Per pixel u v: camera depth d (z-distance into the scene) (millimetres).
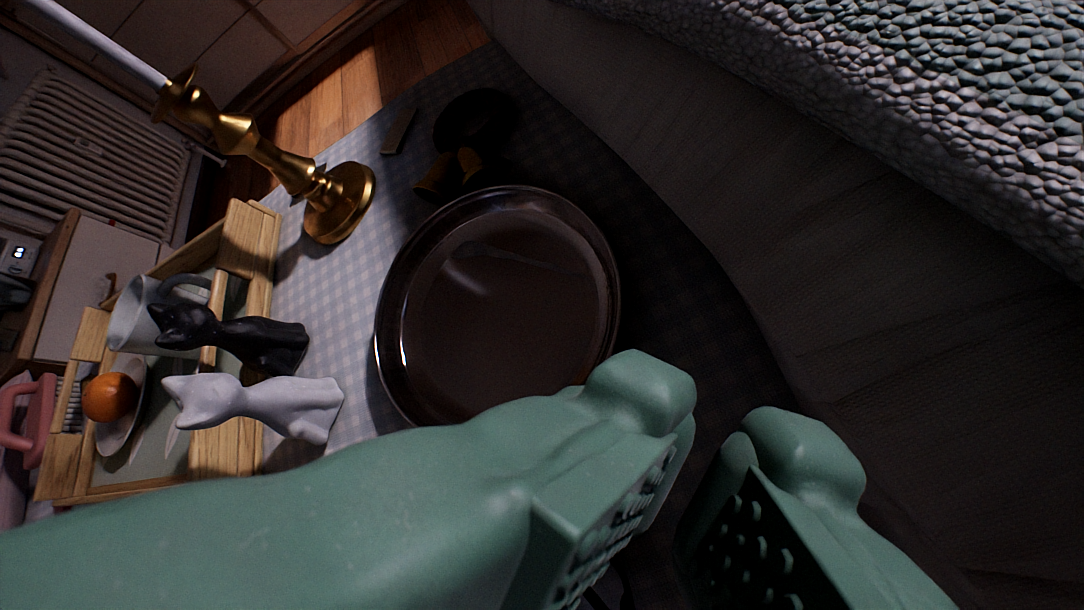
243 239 319
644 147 121
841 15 62
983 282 60
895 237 71
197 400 172
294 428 225
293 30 1471
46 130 1023
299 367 294
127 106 1394
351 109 1391
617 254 224
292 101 1653
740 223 96
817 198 81
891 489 77
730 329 188
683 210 110
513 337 230
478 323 241
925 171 56
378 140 353
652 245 219
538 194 234
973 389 61
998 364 58
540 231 248
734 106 96
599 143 254
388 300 252
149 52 1310
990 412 59
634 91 124
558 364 216
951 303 64
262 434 283
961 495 61
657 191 117
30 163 952
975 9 50
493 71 329
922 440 67
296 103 1625
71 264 768
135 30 1225
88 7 1096
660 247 217
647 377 52
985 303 60
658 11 88
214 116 217
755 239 93
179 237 1443
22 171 926
